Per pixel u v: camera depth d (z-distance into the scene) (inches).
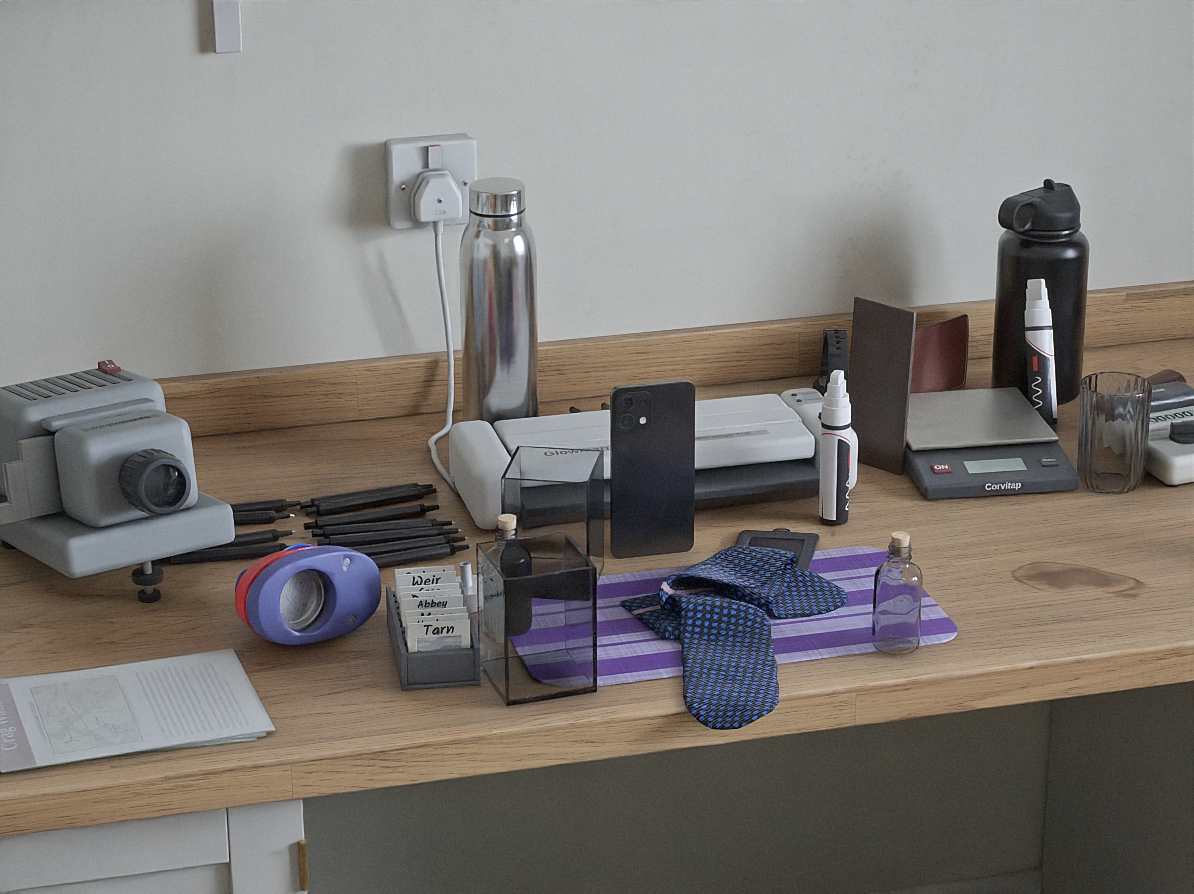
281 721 90.36
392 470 109.26
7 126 106.84
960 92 116.43
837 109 115.30
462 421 113.89
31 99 106.71
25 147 107.30
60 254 109.13
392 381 113.67
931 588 99.31
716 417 107.13
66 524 97.82
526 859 124.10
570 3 110.82
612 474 100.42
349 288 112.65
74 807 86.83
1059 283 113.00
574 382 115.73
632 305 116.05
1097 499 106.44
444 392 114.42
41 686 92.19
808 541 102.28
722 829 126.15
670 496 101.28
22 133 107.08
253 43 108.15
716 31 112.77
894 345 107.44
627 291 115.77
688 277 116.25
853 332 108.60
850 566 100.78
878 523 104.48
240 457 110.52
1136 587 99.26
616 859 125.29
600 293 115.50
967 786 128.72
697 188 114.95
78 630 96.46
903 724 126.64
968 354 119.95
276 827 90.21
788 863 127.70
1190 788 114.77
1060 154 118.61
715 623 95.46
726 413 107.61
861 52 114.68
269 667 93.86
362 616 95.77
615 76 112.36
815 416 107.08
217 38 107.24
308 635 94.63
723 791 125.46
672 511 101.51
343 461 110.11
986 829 129.84
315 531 103.15
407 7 109.20
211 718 90.12
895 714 93.28
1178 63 118.52
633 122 113.24
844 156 116.12
